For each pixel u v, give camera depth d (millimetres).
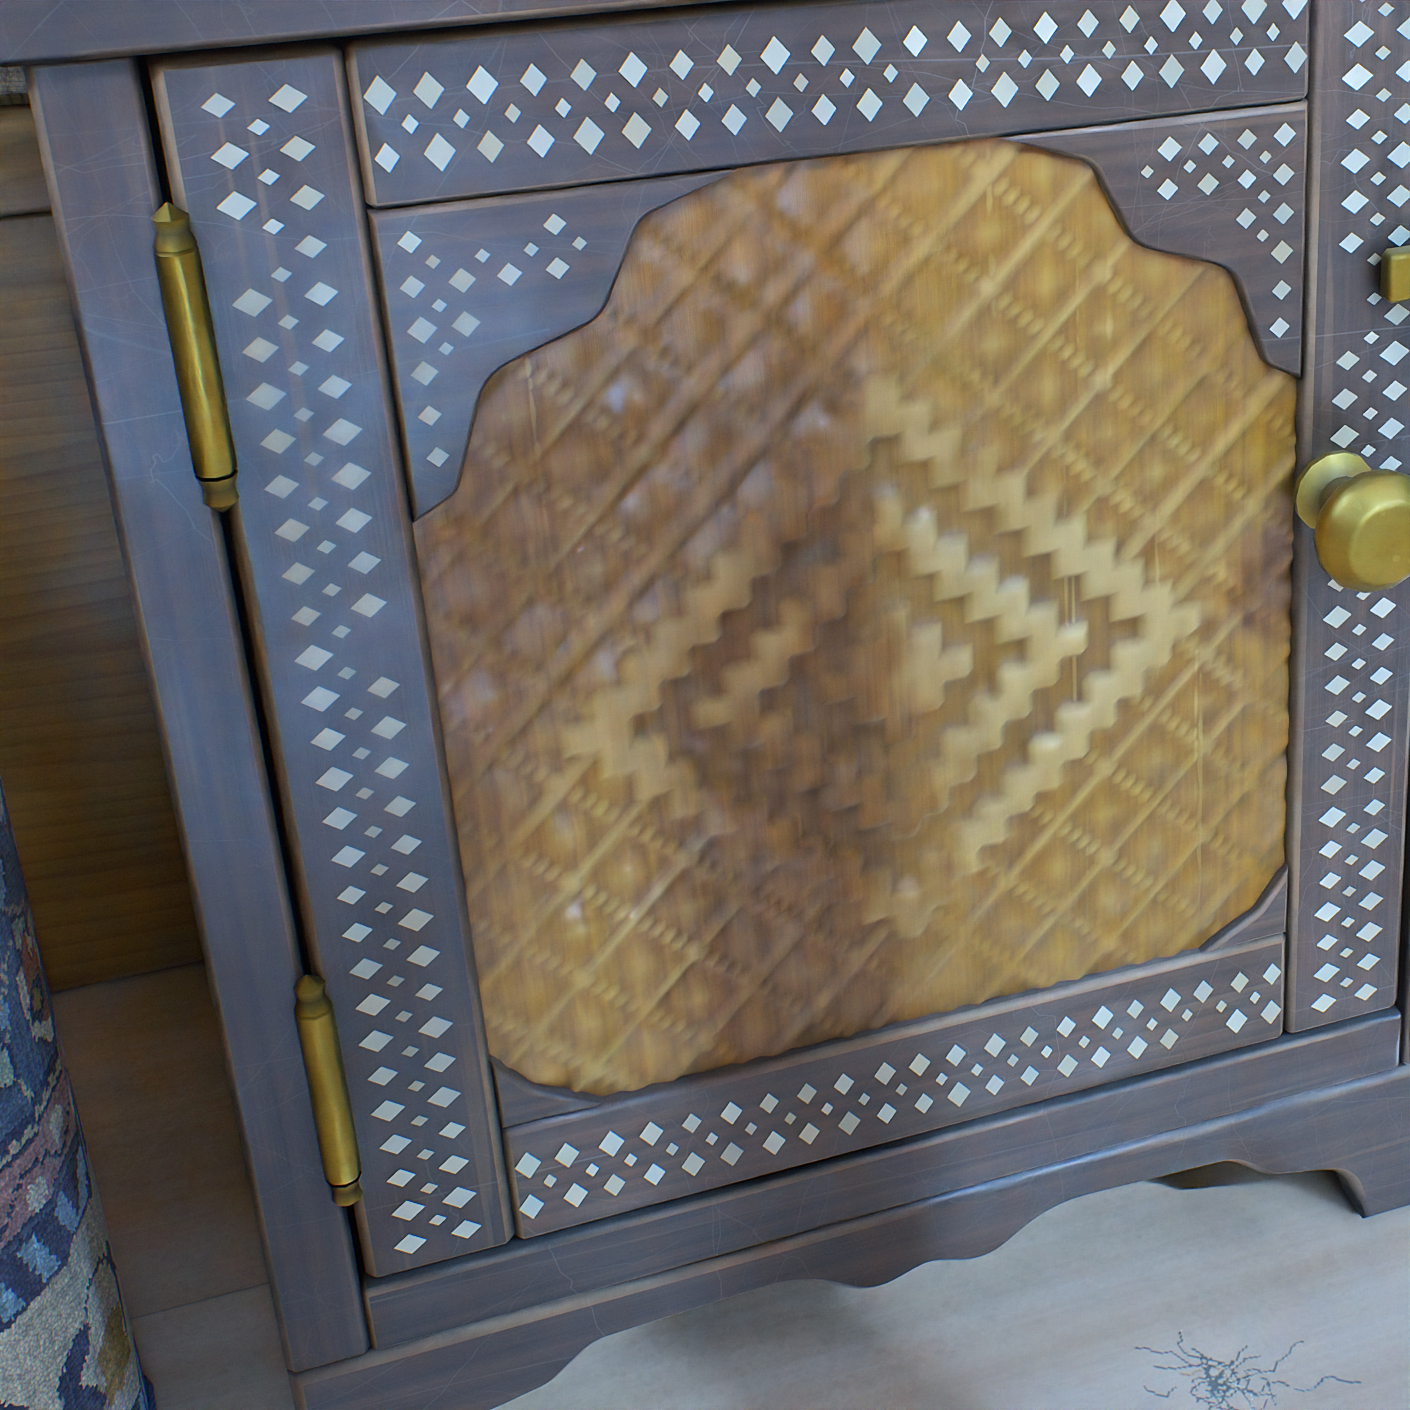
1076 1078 683
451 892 582
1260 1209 757
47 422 764
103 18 471
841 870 627
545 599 567
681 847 608
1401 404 635
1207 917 683
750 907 623
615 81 521
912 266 569
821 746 611
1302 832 679
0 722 795
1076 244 585
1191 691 651
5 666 789
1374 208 608
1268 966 694
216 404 509
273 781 724
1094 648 634
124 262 496
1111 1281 729
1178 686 647
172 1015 833
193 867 554
